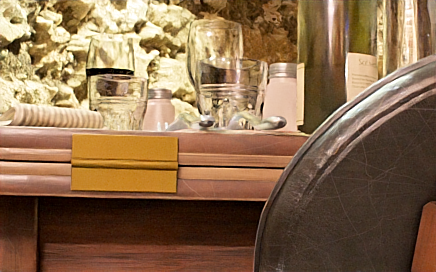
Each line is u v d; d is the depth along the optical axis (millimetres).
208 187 441
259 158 447
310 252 342
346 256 340
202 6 3143
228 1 3369
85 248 505
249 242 523
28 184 424
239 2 3402
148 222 513
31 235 491
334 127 338
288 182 345
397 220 335
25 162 425
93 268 505
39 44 2303
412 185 331
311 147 343
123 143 433
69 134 429
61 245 502
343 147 332
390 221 335
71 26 2449
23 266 489
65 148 429
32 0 2250
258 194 446
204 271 517
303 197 338
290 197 342
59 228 503
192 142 441
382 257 338
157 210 514
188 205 518
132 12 2692
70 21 2431
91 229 506
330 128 339
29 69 2280
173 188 436
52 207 503
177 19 2907
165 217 515
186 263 515
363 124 329
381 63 5139
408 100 325
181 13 2938
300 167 342
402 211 334
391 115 326
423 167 329
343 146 332
